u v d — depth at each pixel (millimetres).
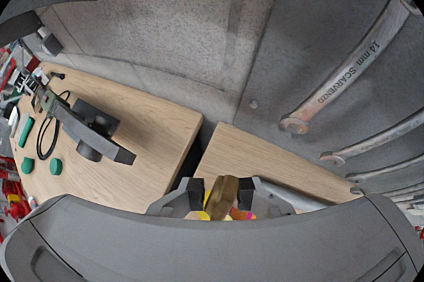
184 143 323
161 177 302
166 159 313
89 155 197
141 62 234
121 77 330
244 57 148
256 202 81
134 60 234
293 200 260
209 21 118
